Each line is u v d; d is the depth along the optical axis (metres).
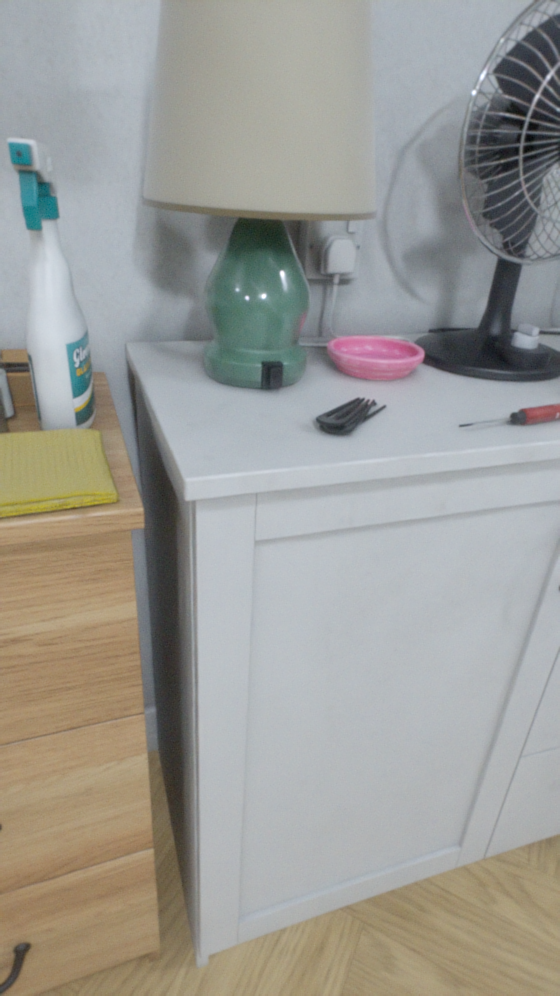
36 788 0.656
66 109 0.710
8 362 0.759
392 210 0.888
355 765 0.793
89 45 0.690
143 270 0.818
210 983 0.919
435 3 0.781
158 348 0.821
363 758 0.791
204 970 0.932
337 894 0.925
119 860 0.762
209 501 0.516
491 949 0.979
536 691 0.831
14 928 0.757
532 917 1.024
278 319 0.655
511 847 1.041
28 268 0.590
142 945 0.871
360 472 0.538
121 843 0.748
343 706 0.725
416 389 0.722
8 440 0.595
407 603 0.673
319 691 0.698
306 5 0.498
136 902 0.817
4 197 0.731
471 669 0.773
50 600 0.548
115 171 0.754
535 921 1.019
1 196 0.730
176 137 0.547
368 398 0.684
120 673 0.616
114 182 0.759
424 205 0.900
